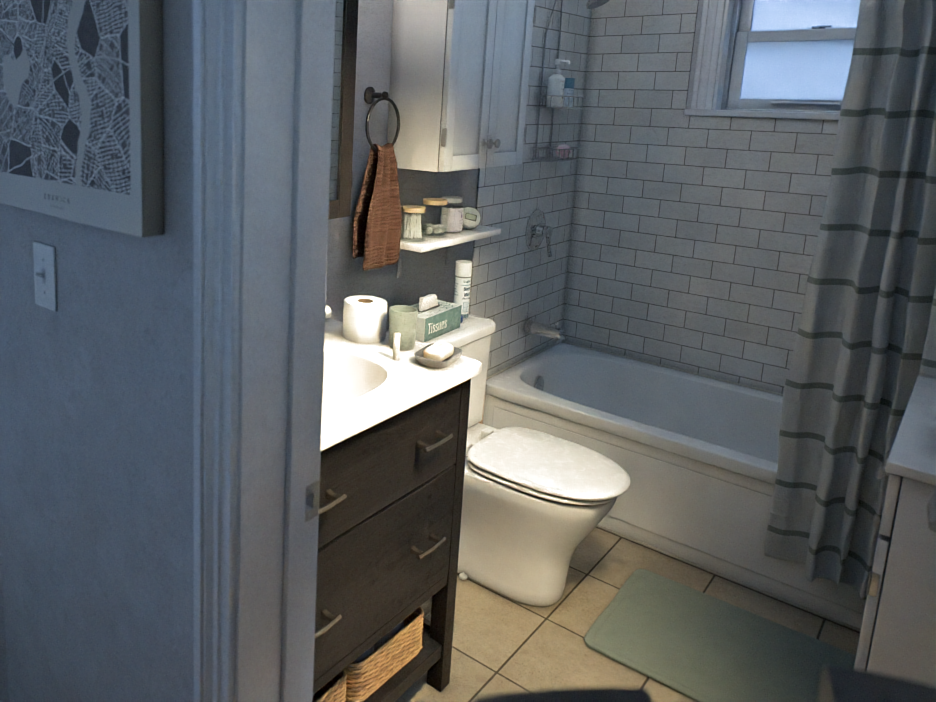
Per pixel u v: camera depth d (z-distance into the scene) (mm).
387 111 2342
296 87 979
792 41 2908
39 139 1194
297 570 1118
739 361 3064
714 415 3075
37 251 1315
